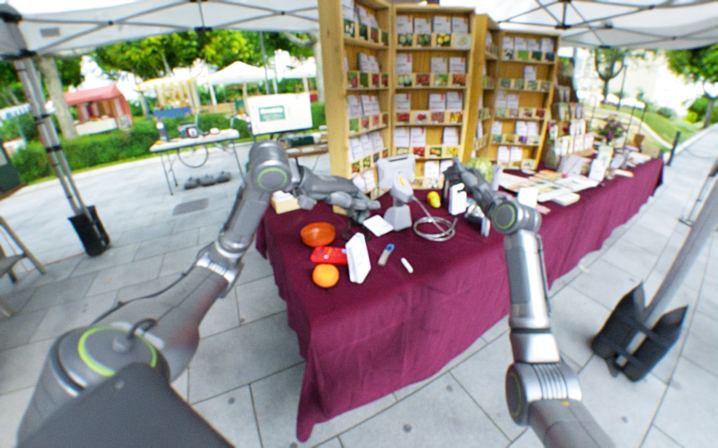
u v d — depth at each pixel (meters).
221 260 0.552
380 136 1.198
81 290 1.748
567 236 1.143
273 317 1.537
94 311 1.555
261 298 1.686
